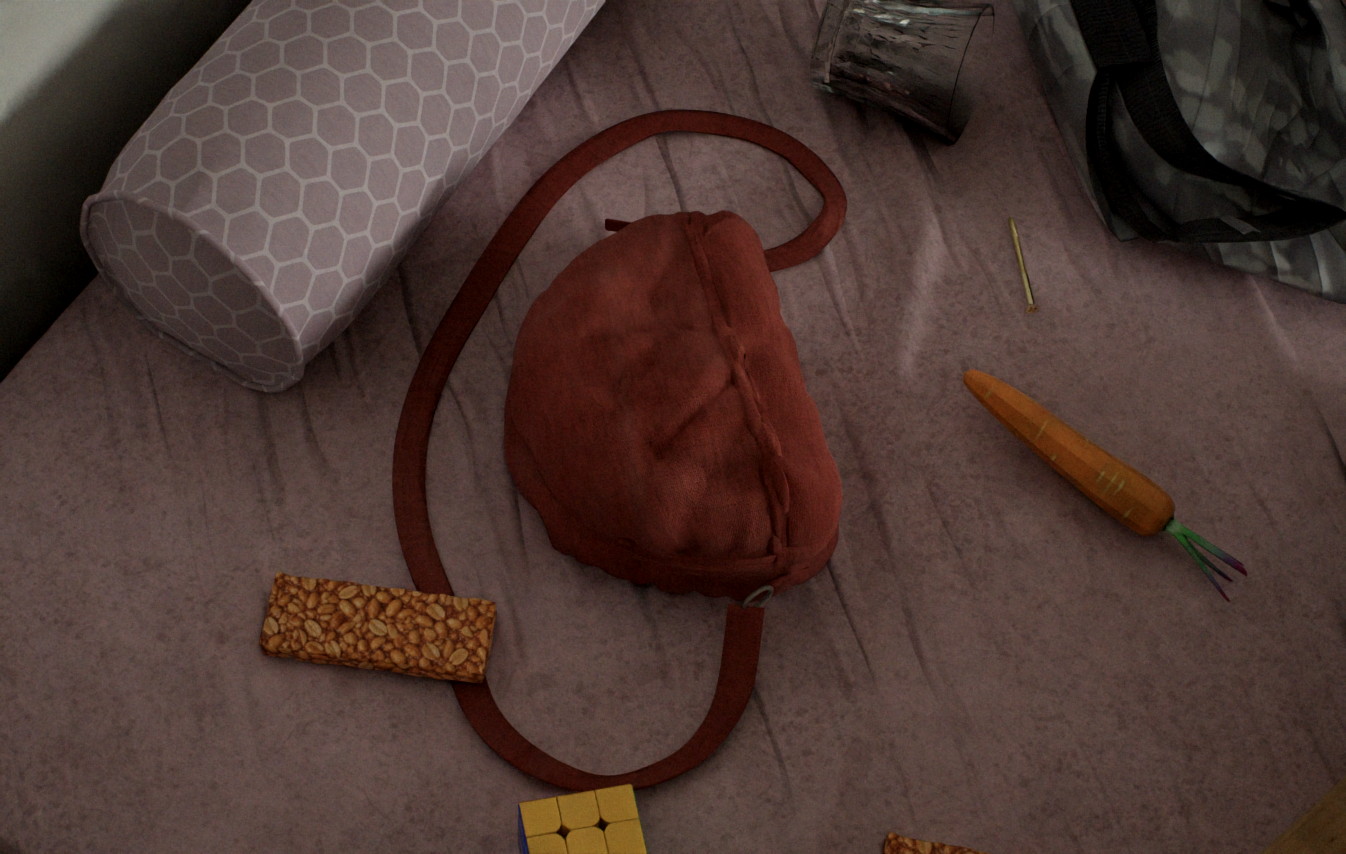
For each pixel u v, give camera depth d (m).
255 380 1.200
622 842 1.027
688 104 1.337
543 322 1.140
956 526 1.197
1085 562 1.190
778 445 1.100
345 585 1.132
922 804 1.108
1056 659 1.158
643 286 1.152
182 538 1.156
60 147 1.211
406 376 1.221
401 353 1.229
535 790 1.098
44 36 1.140
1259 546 1.202
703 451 1.095
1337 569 1.195
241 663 1.122
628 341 1.126
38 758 1.085
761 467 1.098
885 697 1.139
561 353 1.125
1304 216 1.278
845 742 1.117
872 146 1.327
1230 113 1.317
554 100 1.332
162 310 1.169
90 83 1.206
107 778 1.084
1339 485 1.226
